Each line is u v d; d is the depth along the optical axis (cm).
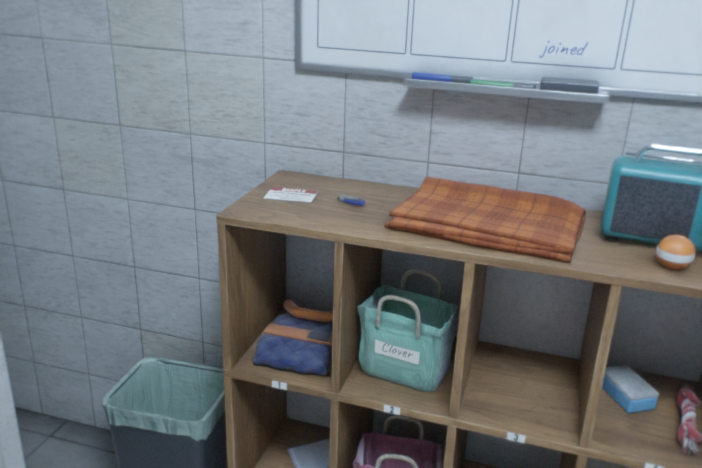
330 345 153.4
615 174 124.6
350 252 136.3
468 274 125.0
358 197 145.3
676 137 136.7
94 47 168.9
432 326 152.0
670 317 149.3
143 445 175.0
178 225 180.9
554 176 146.6
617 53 133.2
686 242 116.9
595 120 140.1
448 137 150.4
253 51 156.8
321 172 162.8
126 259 190.3
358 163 159.1
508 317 160.8
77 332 206.2
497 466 177.0
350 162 159.6
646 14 129.4
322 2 146.7
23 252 200.9
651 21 129.5
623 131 139.2
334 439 148.7
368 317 143.9
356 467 152.9
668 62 131.2
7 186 193.5
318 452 179.8
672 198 121.8
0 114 185.0
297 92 157.2
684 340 150.2
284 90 158.0
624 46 132.4
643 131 138.1
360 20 145.7
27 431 216.6
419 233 130.3
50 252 197.7
